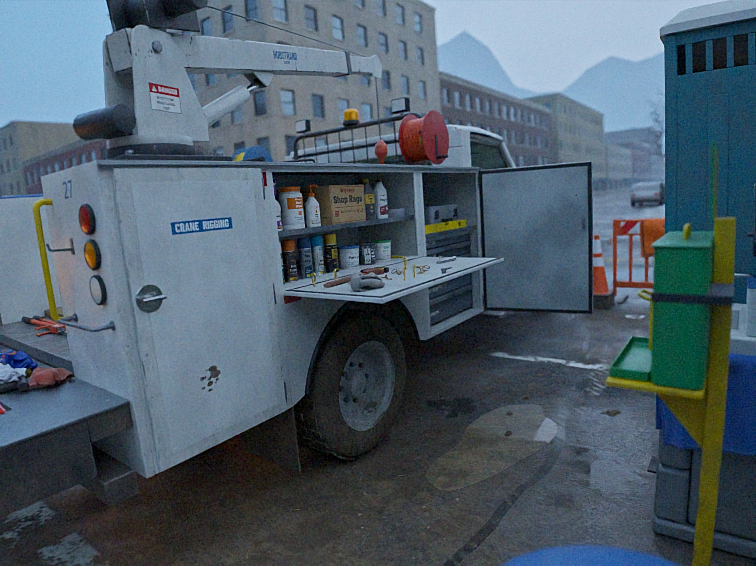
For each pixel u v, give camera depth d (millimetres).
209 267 1832
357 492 2398
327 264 2561
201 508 2339
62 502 2434
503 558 1871
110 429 1606
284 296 2168
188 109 1966
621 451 2567
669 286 1216
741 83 2152
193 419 1800
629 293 6313
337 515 2225
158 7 1796
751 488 1684
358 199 2681
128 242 1583
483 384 3663
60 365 2032
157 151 1765
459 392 3548
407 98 3821
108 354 1690
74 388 1795
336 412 2496
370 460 2695
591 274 3373
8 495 1363
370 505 2285
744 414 1584
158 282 1671
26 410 1599
